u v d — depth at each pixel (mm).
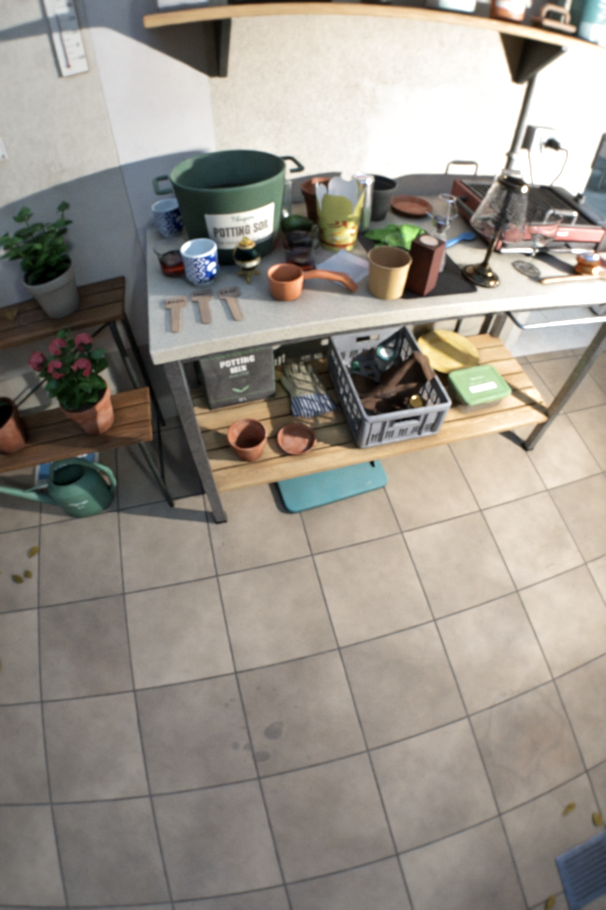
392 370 1510
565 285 937
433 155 1094
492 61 862
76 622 1343
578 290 928
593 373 1938
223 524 1544
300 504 1551
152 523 1549
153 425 1796
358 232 1043
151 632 1331
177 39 731
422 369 1349
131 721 1172
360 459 1420
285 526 1535
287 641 1314
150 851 954
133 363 1522
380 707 1190
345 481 1598
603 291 933
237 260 876
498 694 1184
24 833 951
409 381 1418
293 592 1403
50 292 1015
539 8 732
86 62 715
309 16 737
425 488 1604
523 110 989
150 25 582
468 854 922
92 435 1227
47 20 618
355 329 939
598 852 860
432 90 927
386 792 1048
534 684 1189
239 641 1316
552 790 997
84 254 1128
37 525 1545
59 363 971
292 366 1623
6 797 1008
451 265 962
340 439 1465
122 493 1619
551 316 2184
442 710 1172
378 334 1558
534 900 814
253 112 917
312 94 902
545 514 1524
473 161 1124
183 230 1076
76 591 1404
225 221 856
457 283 919
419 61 856
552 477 1612
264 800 1047
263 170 940
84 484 1439
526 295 905
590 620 1287
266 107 912
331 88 896
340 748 1127
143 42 718
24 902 826
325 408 1513
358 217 922
